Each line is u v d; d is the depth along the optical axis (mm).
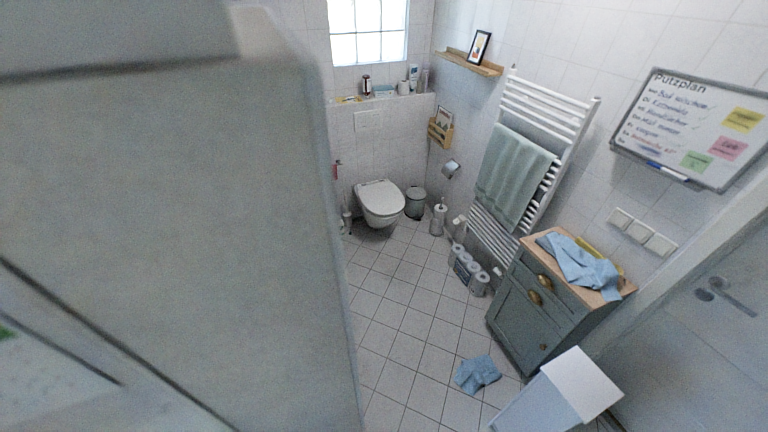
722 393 1118
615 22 1083
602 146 1233
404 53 2262
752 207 861
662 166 1025
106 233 318
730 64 843
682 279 1078
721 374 1107
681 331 1198
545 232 1482
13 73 235
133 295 383
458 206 2439
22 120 235
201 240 369
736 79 839
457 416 1599
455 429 1554
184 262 380
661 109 1011
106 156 273
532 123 1437
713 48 867
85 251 322
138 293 384
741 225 891
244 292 459
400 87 2243
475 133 2002
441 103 2309
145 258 355
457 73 2030
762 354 988
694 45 903
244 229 383
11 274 303
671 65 965
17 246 293
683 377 1231
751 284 973
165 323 437
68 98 237
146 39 258
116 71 253
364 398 1662
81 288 348
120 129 264
